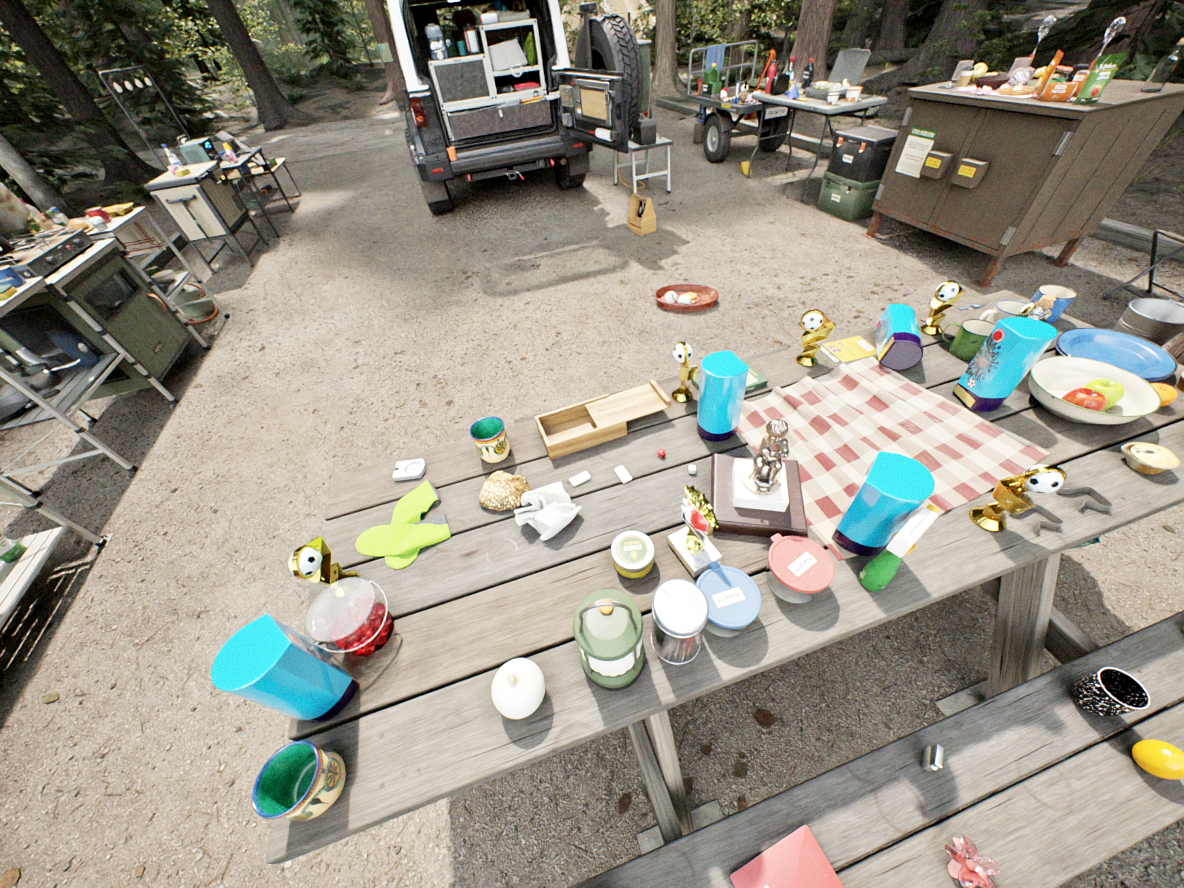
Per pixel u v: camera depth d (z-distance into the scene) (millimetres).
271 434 2428
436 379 2660
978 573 776
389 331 3140
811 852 759
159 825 1231
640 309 3037
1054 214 2563
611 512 941
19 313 2212
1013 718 874
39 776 1345
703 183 4902
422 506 990
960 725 874
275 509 2032
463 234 4434
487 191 5452
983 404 1030
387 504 1014
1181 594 1417
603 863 1095
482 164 4142
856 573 796
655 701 681
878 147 3385
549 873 1091
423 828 1175
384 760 658
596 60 3606
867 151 3436
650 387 1157
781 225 3857
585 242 3990
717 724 1281
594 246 3905
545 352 2762
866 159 3463
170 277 3087
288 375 2845
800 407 1087
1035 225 2570
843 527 795
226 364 3012
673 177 5167
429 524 947
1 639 1686
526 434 1140
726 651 723
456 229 4555
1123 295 2630
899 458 708
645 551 814
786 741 1235
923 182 2987
